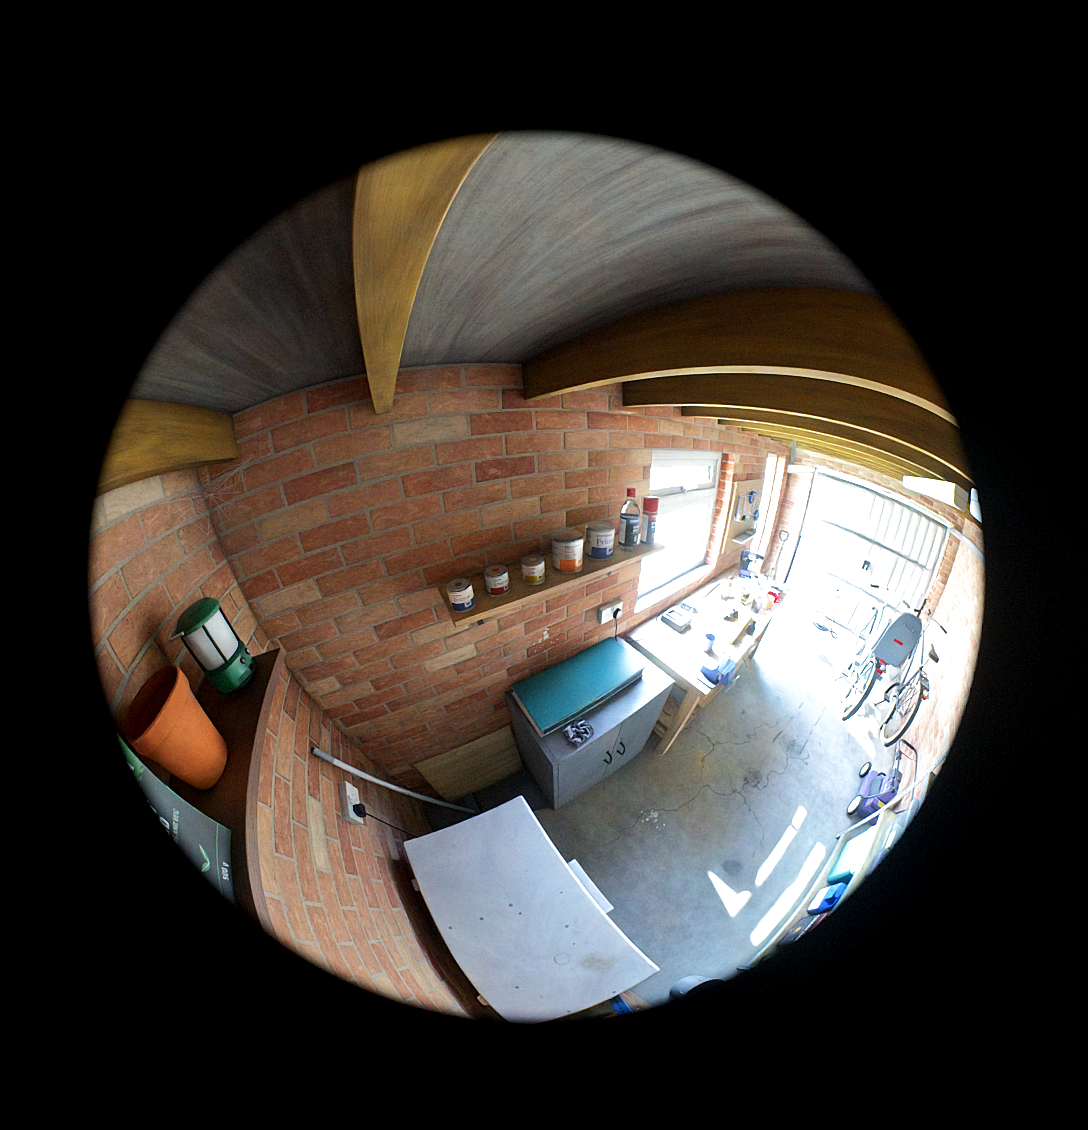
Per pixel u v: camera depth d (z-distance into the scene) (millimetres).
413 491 719
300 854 271
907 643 750
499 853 647
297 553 599
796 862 579
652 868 936
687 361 311
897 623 836
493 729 1375
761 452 1810
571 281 246
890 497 1343
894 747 744
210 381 171
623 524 990
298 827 334
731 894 614
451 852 638
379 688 909
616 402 920
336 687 809
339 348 324
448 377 622
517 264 202
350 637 779
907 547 1250
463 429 712
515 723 1327
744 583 1918
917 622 659
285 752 467
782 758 1301
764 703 1783
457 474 763
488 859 625
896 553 1405
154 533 191
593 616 1375
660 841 1081
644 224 109
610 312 344
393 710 983
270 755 400
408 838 866
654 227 110
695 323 264
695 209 65
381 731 992
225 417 317
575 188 71
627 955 261
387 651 871
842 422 327
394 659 898
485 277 226
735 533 1964
